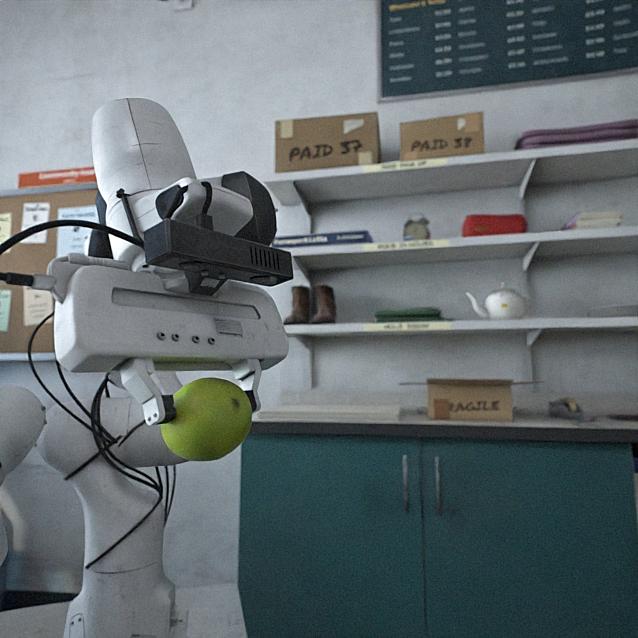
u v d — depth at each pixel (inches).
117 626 27.36
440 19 83.88
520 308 68.25
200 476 83.89
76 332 12.70
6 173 98.71
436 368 77.94
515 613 55.38
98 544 27.96
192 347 15.12
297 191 77.38
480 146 69.08
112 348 13.16
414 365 78.68
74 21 99.28
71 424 28.09
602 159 68.63
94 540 28.09
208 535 82.49
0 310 94.72
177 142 17.94
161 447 29.15
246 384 17.03
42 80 99.36
